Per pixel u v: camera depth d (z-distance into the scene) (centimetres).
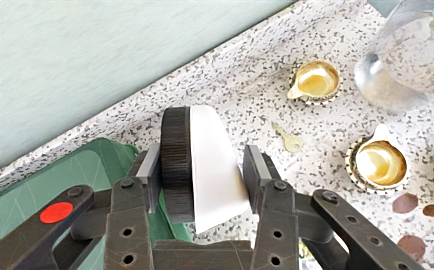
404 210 24.9
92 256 17.5
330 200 8.5
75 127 27.2
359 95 29.1
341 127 28.3
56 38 17.8
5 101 20.3
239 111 30.8
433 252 23.5
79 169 19.8
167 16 21.1
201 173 11.6
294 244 6.2
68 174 19.8
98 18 18.0
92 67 21.8
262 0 25.5
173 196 12.0
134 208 7.4
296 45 32.4
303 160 27.8
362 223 7.7
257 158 11.6
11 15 15.0
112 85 25.2
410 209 24.8
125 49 21.9
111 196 8.5
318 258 8.8
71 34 18.1
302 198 9.5
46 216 7.5
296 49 32.2
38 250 6.6
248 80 31.9
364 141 25.3
